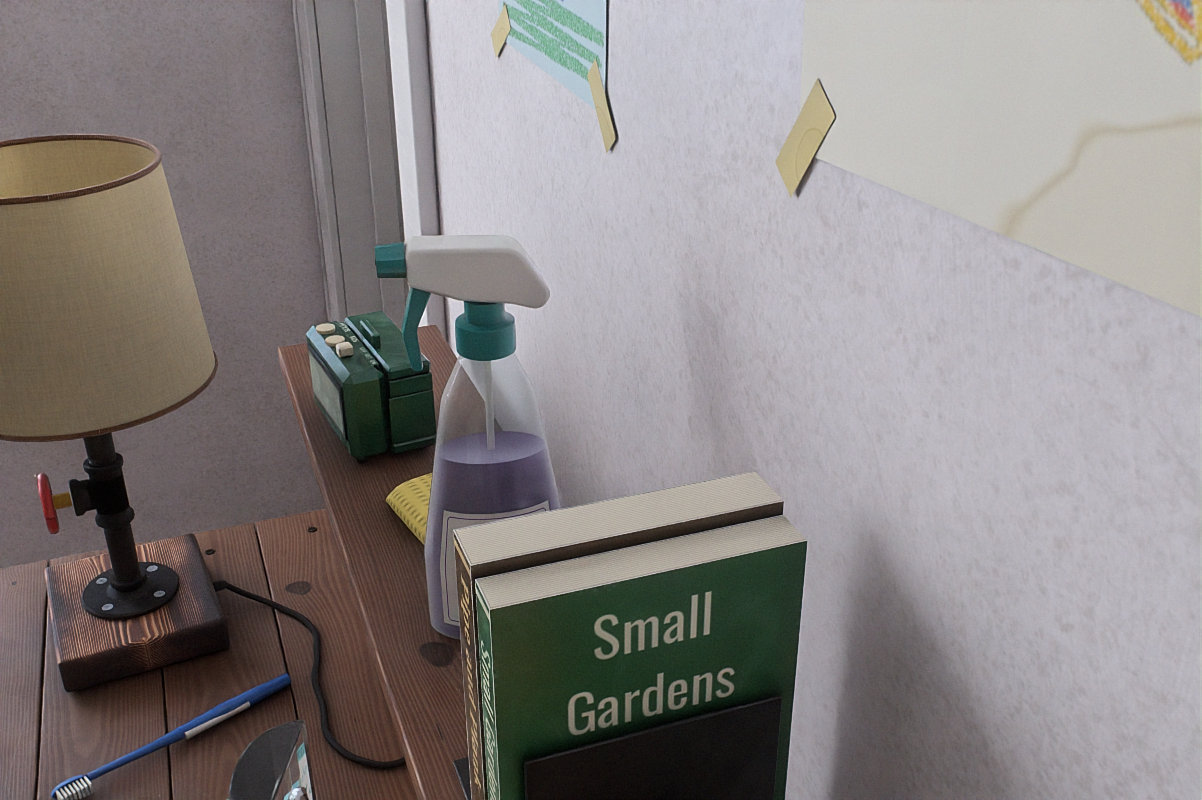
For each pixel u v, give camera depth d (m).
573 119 0.755
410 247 0.630
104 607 1.015
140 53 1.794
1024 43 0.357
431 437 0.934
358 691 0.980
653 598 0.461
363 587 0.782
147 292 0.871
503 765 0.471
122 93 1.809
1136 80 0.319
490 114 0.938
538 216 0.860
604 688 0.472
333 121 1.819
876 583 0.493
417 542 0.827
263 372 2.071
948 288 0.415
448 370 1.068
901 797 0.502
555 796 0.480
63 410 0.859
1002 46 0.367
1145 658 0.353
